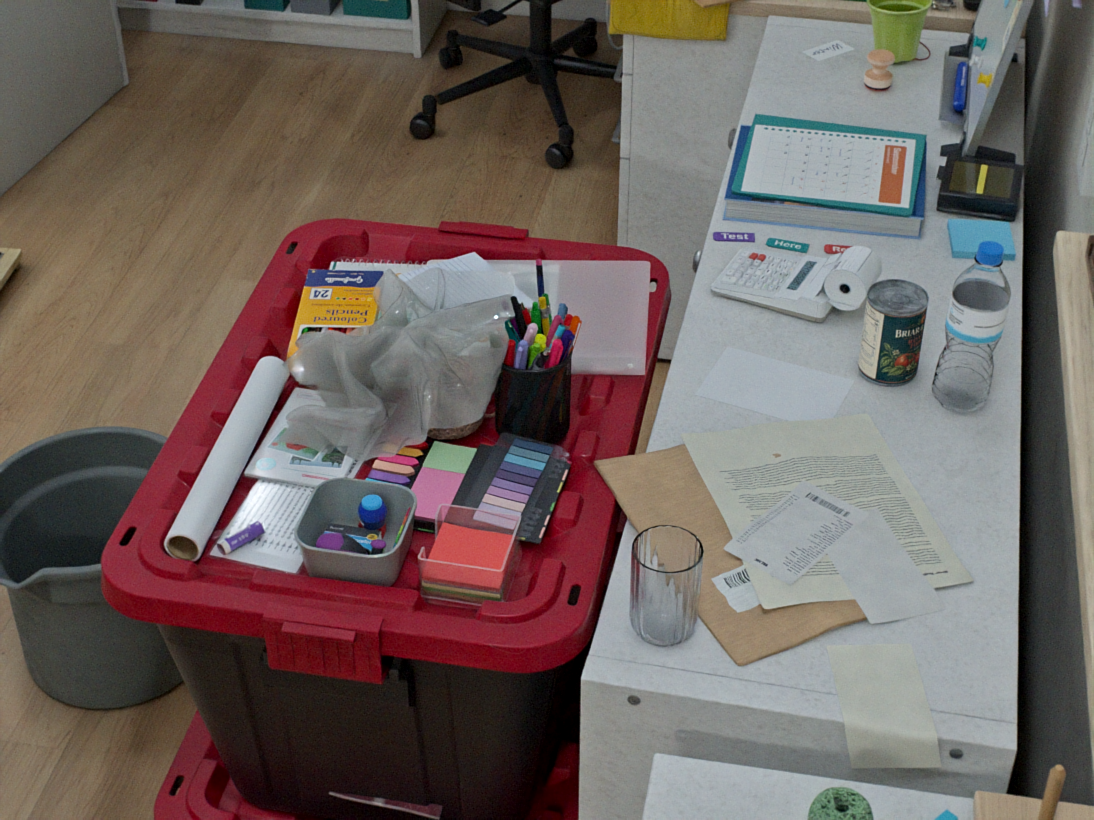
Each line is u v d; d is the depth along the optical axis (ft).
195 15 14.200
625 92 9.596
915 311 6.191
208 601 5.423
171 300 11.220
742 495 5.841
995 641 5.355
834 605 5.440
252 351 6.438
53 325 11.001
